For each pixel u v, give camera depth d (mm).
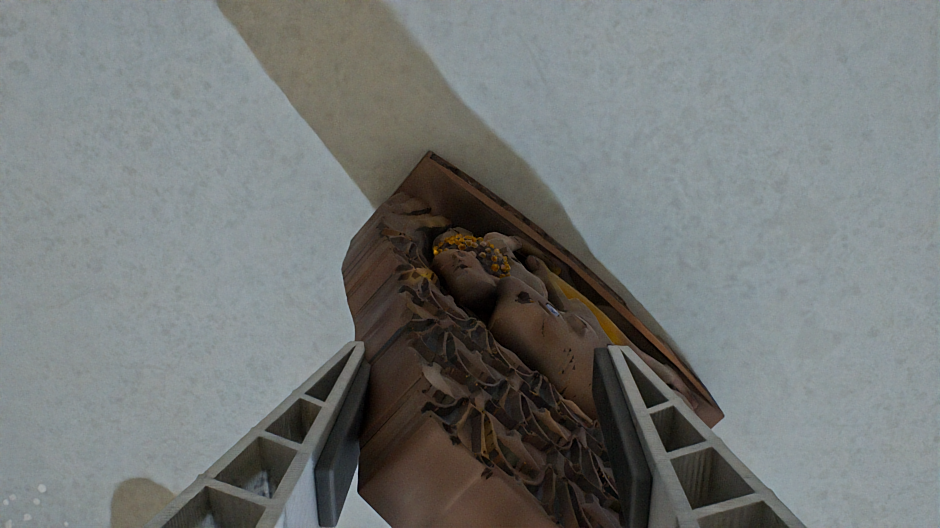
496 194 165
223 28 155
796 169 162
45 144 163
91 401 184
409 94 158
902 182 162
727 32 153
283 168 164
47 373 182
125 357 180
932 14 151
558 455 88
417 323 93
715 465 72
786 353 176
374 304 107
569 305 140
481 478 73
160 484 192
